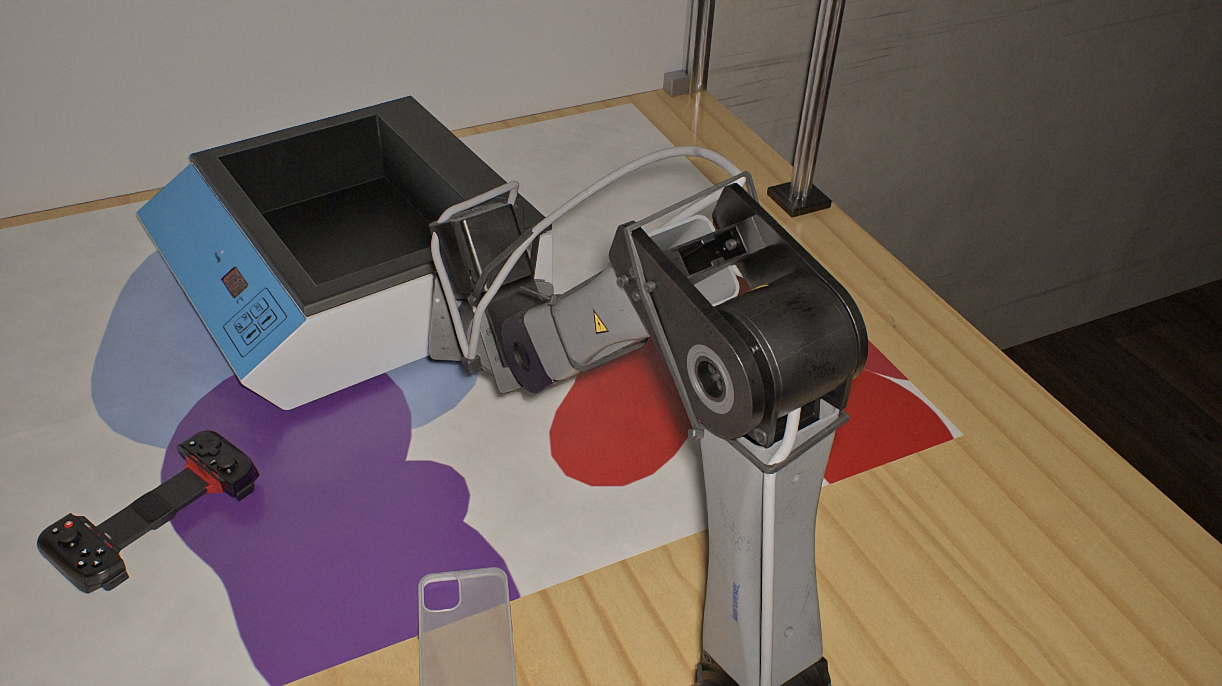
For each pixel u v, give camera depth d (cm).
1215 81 223.3
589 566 91.6
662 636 86.7
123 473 98.0
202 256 109.3
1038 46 194.0
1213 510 216.2
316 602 88.0
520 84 147.5
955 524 96.6
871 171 195.3
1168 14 203.9
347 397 106.5
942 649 86.6
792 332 51.7
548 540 93.6
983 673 85.1
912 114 190.7
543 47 145.6
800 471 57.2
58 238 125.1
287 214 123.9
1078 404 238.7
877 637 87.3
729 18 161.2
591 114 151.8
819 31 121.4
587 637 86.4
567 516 95.7
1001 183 213.7
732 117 152.6
